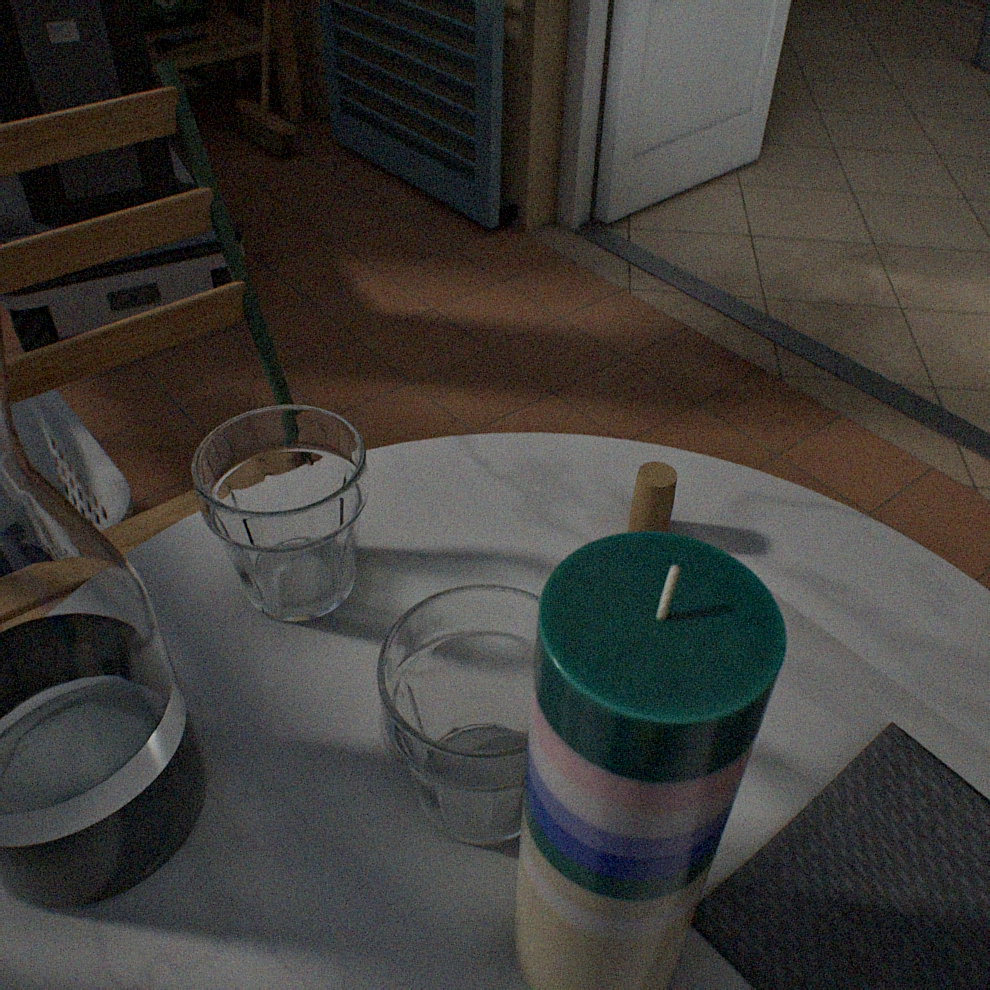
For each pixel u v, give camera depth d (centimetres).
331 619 50.1
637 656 23.7
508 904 39.0
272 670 47.6
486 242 233.7
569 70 216.2
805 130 292.5
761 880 39.6
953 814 42.1
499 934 38.1
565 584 25.4
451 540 54.7
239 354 195.4
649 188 244.7
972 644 49.7
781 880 39.6
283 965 37.0
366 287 216.5
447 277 220.5
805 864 40.1
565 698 23.7
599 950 31.0
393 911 38.7
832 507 57.4
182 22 280.4
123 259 184.7
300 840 40.9
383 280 219.0
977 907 39.0
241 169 263.0
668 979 35.7
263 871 39.8
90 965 36.8
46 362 82.9
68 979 36.4
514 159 229.2
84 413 179.7
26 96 160.3
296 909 38.6
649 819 25.2
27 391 83.2
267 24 256.1
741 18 236.4
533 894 31.7
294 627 49.7
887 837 41.1
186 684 46.8
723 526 56.0
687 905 30.3
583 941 30.9
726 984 36.8
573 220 236.9
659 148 239.2
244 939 37.7
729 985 36.7
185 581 51.9
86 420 178.2
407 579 52.3
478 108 218.4
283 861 40.2
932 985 36.6
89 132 82.0
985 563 154.7
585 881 28.3
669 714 22.4
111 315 190.0
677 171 249.3
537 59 210.4
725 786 25.3
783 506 57.4
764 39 247.4
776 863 40.1
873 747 43.9
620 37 211.2
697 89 239.0
